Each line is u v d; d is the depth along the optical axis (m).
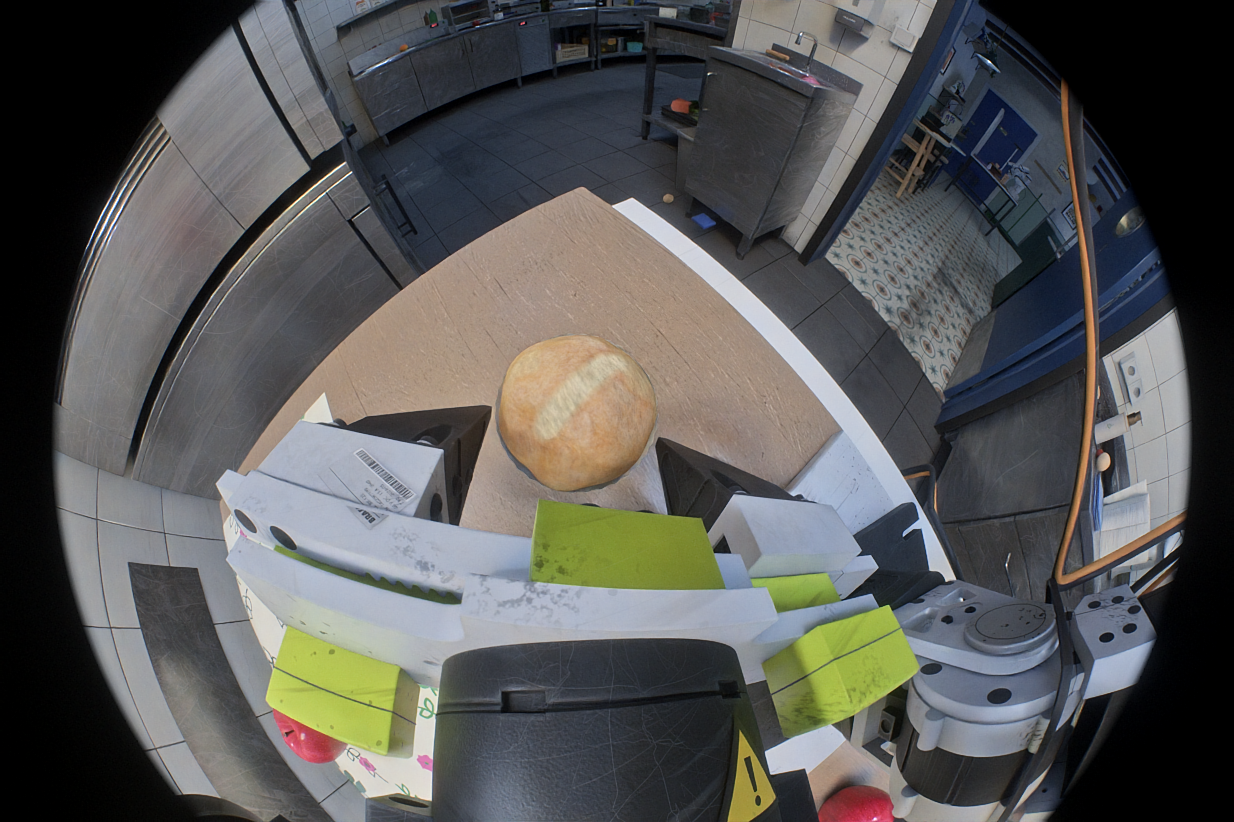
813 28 0.358
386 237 0.369
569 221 0.279
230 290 0.198
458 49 1.190
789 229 1.263
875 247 1.398
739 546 0.077
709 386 0.237
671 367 0.240
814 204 1.050
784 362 0.244
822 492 0.203
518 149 1.529
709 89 0.684
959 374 1.086
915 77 0.258
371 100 1.162
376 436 0.065
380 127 1.465
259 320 0.275
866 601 0.062
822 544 0.077
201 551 0.263
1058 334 0.406
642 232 0.276
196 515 0.284
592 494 0.216
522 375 0.111
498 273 0.261
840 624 0.050
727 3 1.452
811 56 0.457
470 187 1.417
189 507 0.268
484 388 0.233
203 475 0.293
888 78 0.351
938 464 1.066
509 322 0.248
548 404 0.106
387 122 1.469
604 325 0.248
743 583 0.059
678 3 1.606
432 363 0.238
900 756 0.051
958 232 1.681
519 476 0.217
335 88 0.960
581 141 1.547
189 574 0.202
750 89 0.588
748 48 0.610
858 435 0.234
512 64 1.623
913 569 0.178
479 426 0.107
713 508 0.093
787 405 0.235
